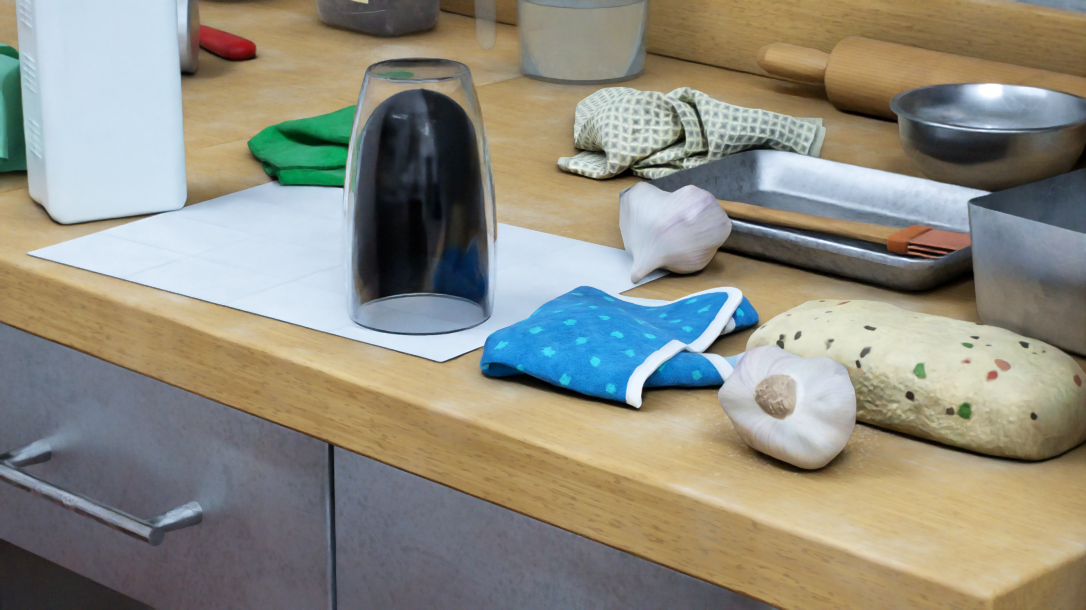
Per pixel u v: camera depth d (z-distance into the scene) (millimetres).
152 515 1686
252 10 2449
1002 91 1932
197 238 1753
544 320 1501
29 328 1710
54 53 1750
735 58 2218
